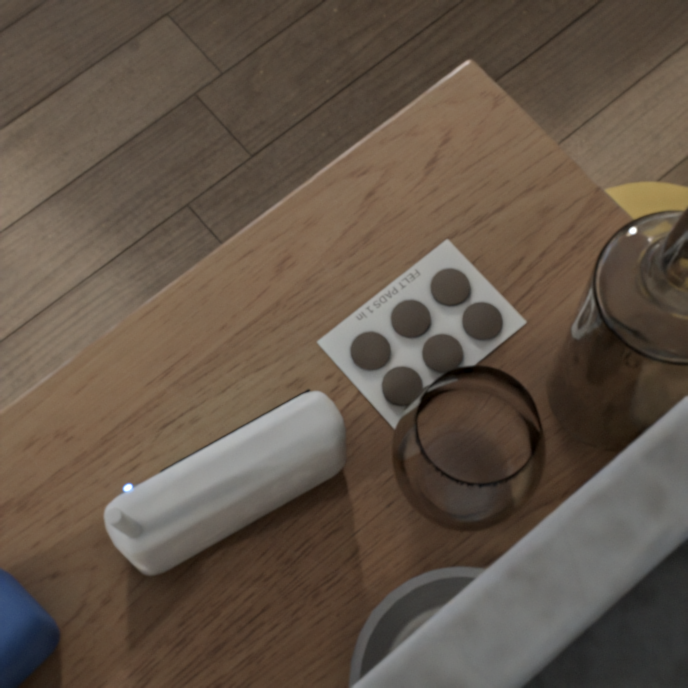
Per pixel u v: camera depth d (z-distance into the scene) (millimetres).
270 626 712
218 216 1699
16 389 1620
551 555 120
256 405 755
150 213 1701
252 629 712
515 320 771
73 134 1742
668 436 123
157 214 1700
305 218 796
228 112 1751
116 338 770
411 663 116
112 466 744
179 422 752
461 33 1790
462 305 775
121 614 715
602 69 1768
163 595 719
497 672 116
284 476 667
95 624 714
